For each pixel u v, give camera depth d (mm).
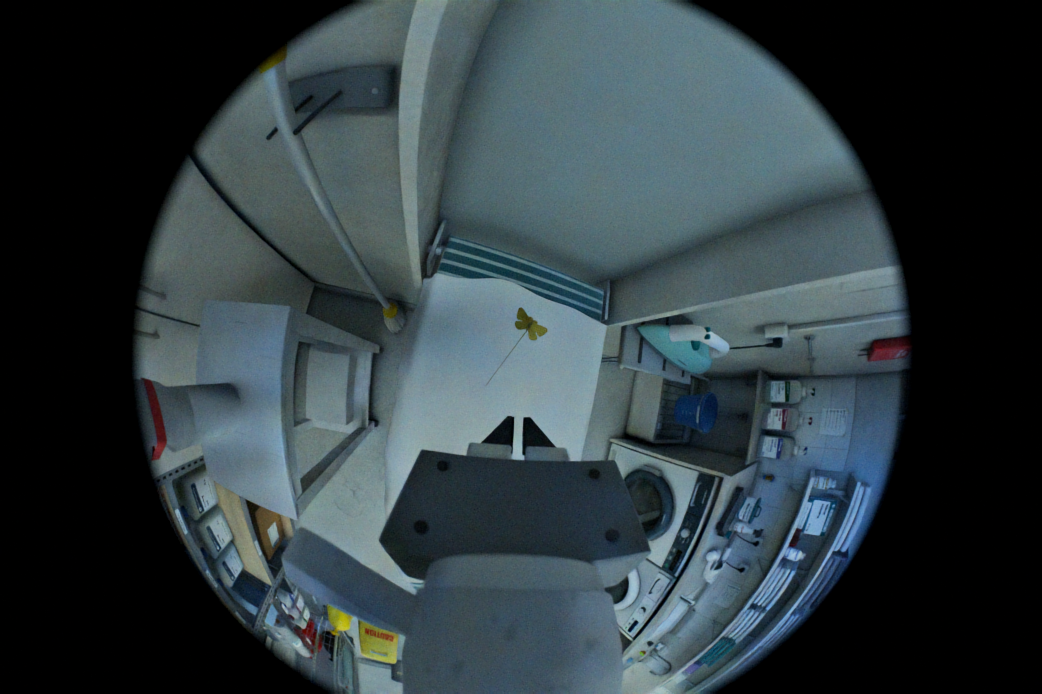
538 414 416
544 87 129
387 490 323
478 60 98
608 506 88
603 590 54
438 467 103
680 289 334
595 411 1516
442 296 366
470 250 389
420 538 67
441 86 92
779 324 410
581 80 113
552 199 303
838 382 467
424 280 384
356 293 1016
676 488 961
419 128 111
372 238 486
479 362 385
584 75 107
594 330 467
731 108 71
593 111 148
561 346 439
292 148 99
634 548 66
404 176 163
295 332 307
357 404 845
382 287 884
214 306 186
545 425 420
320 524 836
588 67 96
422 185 194
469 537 72
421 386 347
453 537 71
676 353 500
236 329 220
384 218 401
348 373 763
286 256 582
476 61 100
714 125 103
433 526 74
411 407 339
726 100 66
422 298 367
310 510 827
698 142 135
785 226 147
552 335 434
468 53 80
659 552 865
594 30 52
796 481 588
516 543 71
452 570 53
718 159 141
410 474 98
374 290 609
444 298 368
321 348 795
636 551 65
